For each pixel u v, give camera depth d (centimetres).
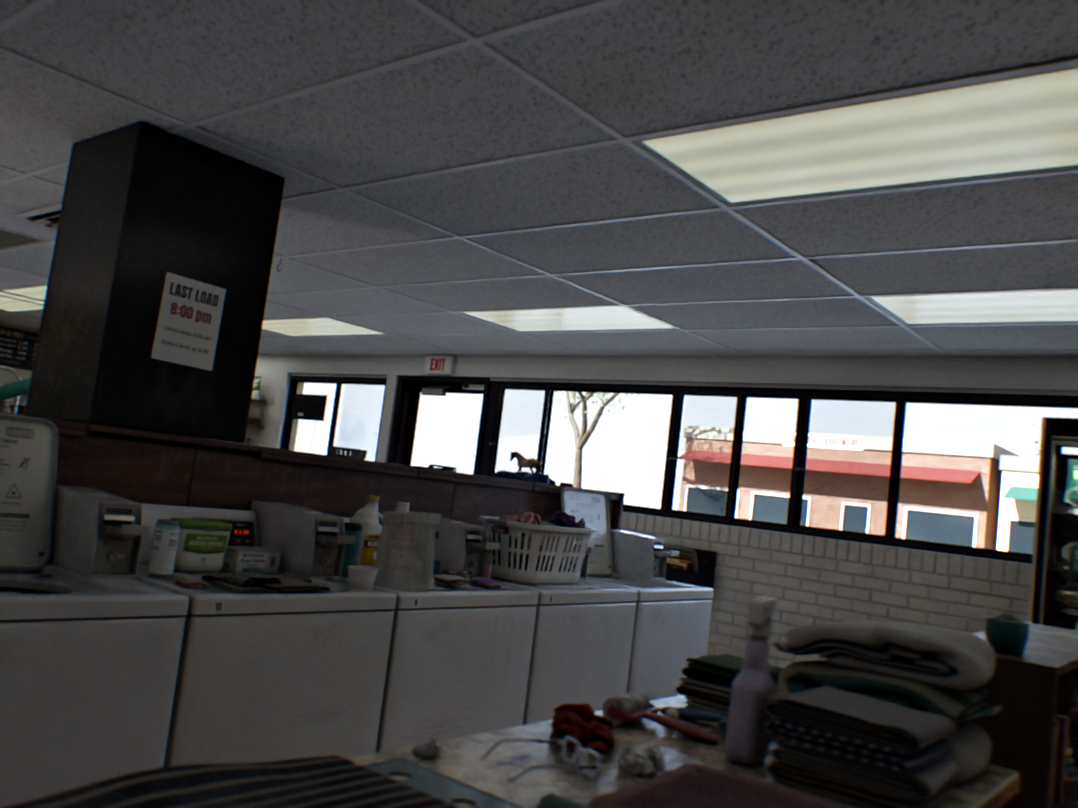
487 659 314.0
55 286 306.1
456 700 302.8
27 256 535.7
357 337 707.3
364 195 337.6
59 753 204.0
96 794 97.2
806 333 488.8
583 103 235.2
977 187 258.2
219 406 309.9
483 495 407.0
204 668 231.4
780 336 505.3
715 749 154.9
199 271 302.6
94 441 273.6
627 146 260.5
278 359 887.1
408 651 285.5
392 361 783.5
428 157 289.0
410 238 391.4
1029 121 214.4
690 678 188.9
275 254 451.0
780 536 545.2
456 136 268.3
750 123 235.2
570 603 350.6
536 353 679.2
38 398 301.2
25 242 497.9
